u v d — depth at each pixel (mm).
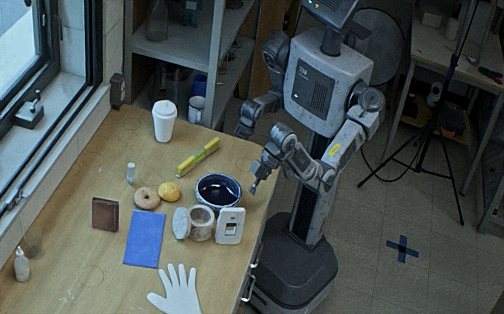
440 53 3137
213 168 2199
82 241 1971
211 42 2178
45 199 2077
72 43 2254
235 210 1873
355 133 2007
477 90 3635
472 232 3273
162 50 2315
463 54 3151
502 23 3534
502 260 3129
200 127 2353
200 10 2399
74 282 1864
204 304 1809
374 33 4039
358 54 2121
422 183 3544
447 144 3809
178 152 2255
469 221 3332
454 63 2910
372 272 3084
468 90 3958
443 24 3381
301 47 2138
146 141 2295
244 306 2954
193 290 1838
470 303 2936
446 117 3555
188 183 2147
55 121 2112
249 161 2226
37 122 2122
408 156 3711
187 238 1979
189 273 1886
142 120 2379
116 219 1967
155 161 2222
